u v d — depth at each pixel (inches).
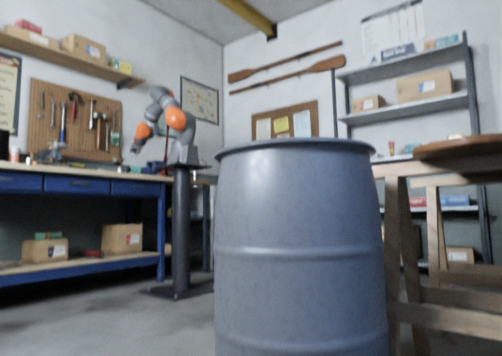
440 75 110.57
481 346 55.43
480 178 64.51
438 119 121.96
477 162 41.55
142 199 140.34
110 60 134.12
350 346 30.03
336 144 32.95
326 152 32.60
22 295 100.36
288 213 31.09
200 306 83.72
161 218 118.24
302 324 29.79
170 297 91.53
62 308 84.63
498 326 35.38
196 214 135.76
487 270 68.20
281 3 152.53
